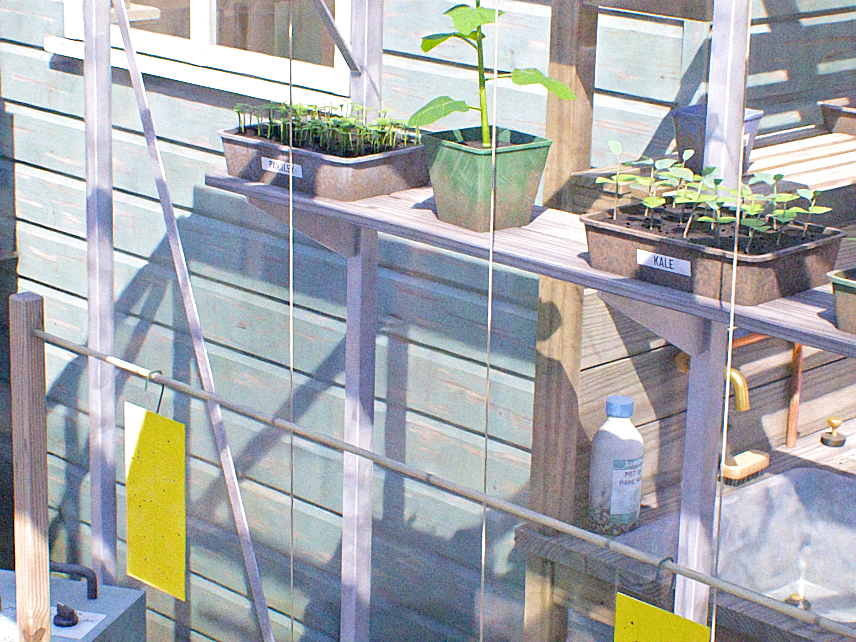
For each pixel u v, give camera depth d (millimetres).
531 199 2505
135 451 2327
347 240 2861
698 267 2227
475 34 2525
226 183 2714
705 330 2480
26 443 2452
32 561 2493
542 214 2573
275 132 2750
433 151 2494
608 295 2340
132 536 2360
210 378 3139
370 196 2632
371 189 2629
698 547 2551
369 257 2882
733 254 2184
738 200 2055
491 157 2437
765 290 2209
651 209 2392
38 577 2504
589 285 2313
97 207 3272
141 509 2339
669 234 2280
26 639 2525
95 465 3396
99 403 3360
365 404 2939
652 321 2407
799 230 2316
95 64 3212
